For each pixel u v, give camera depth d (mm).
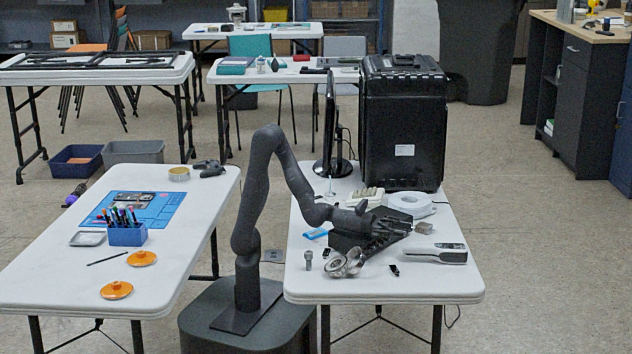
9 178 4774
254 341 2435
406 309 3165
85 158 5026
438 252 2267
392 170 2798
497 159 5034
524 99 5752
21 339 2981
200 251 2455
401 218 2449
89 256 2367
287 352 2453
